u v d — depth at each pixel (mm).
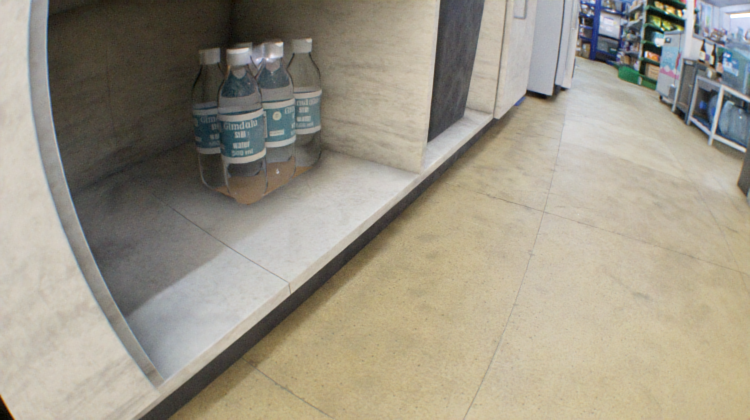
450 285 527
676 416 257
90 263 145
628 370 353
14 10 53
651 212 765
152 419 236
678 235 664
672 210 781
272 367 365
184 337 256
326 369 374
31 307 90
